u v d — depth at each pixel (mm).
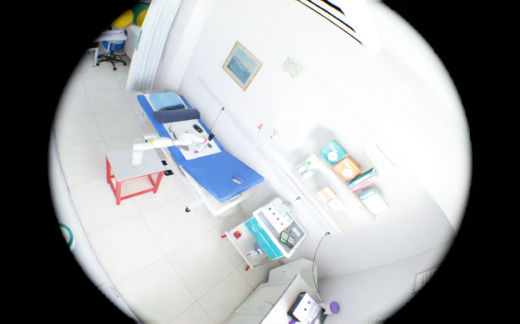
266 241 1788
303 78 1677
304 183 1732
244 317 1487
